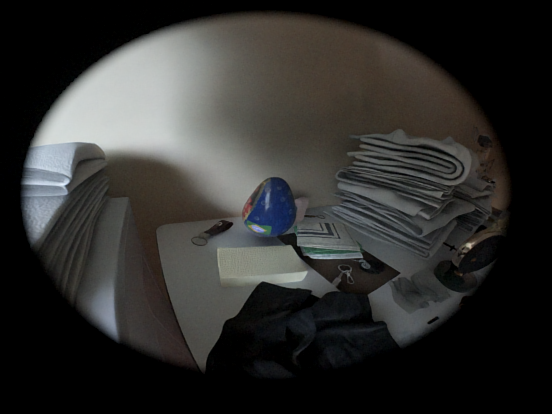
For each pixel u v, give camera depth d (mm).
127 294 176
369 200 521
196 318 216
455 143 299
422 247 393
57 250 120
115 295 140
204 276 309
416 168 399
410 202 403
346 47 437
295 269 314
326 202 758
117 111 310
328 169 670
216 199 534
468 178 607
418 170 406
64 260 126
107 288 144
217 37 301
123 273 199
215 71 354
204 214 541
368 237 505
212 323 212
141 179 412
